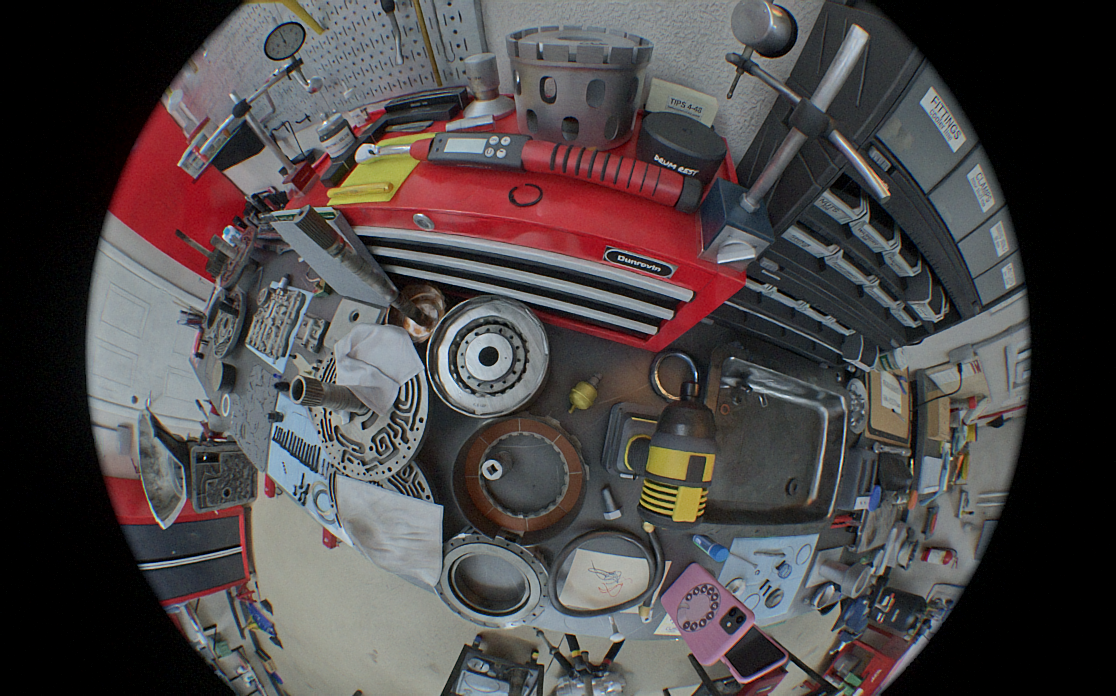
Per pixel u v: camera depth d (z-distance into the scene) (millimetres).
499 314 391
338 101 271
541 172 232
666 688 735
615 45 140
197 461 345
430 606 970
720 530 319
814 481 377
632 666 839
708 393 379
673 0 107
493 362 456
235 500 512
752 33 68
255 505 1025
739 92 199
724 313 450
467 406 356
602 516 387
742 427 420
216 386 372
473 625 946
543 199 231
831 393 375
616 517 360
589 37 159
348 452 317
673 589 328
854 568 210
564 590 347
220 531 603
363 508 334
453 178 243
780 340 436
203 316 492
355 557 1024
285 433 407
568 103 189
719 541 364
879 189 59
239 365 451
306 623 753
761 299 368
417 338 429
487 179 241
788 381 393
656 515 185
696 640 196
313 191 261
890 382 428
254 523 973
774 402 430
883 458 364
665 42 172
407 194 240
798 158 164
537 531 352
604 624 324
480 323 403
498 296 382
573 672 436
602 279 299
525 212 226
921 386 410
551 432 404
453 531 377
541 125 223
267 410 419
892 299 216
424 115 274
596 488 400
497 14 164
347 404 286
